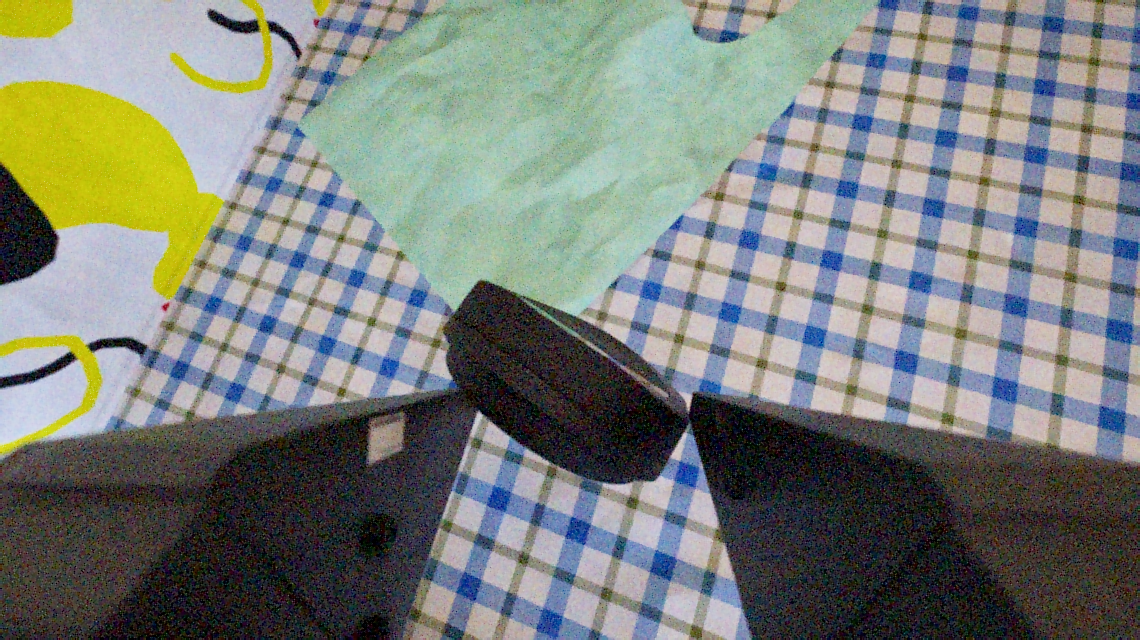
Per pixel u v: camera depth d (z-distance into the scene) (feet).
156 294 1.239
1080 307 0.971
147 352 1.252
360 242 1.249
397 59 1.332
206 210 1.303
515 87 1.257
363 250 1.241
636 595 0.947
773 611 0.237
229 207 1.338
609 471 0.365
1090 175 1.036
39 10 0.881
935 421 0.954
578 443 0.335
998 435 0.932
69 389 1.109
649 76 1.173
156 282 1.230
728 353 1.044
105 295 1.125
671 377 1.048
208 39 1.180
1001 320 0.985
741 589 0.285
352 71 1.405
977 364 0.970
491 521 1.022
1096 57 1.103
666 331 1.076
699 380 1.038
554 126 1.232
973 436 0.183
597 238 1.096
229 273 1.281
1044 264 1.002
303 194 1.314
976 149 1.086
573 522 0.999
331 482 0.193
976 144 1.089
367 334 1.177
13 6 0.848
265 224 1.306
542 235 1.152
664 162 1.117
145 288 1.208
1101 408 0.920
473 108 1.276
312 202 1.303
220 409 1.180
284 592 0.165
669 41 1.178
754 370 1.028
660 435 0.363
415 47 1.346
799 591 0.208
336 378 1.158
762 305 1.061
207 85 1.209
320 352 1.182
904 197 1.080
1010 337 0.975
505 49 1.303
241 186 1.352
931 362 0.983
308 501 0.177
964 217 1.050
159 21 1.069
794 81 1.155
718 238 1.116
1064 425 0.921
